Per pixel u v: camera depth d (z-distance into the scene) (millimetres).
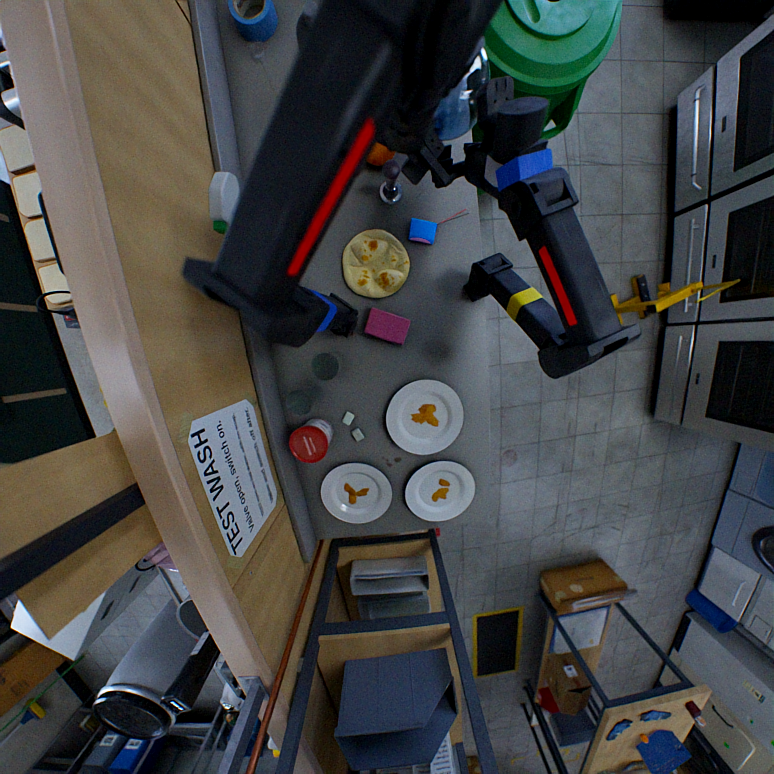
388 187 502
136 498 302
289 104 117
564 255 273
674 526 1948
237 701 851
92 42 225
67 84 201
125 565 292
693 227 1211
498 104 275
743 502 1749
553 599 1824
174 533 319
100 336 256
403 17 95
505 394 1610
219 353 436
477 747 372
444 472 698
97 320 252
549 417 1658
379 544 903
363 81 111
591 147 1281
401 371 636
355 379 637
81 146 215
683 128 1179
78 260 236
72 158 213
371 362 628
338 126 120
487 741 377
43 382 1284
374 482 698
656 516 1909
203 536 334
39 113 202
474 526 1843
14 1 178
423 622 604
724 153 1042
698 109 1073
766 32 821
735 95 956
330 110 117
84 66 218
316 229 166
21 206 497
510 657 2261
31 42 187
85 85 220
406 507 727
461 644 540
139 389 272
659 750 1221
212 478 377
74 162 214
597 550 1964
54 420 1319
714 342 1223
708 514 1937
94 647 2122
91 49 224
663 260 1436
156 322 306
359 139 136
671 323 1479
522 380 1592
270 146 126
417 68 125
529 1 572
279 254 152
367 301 595
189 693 416
